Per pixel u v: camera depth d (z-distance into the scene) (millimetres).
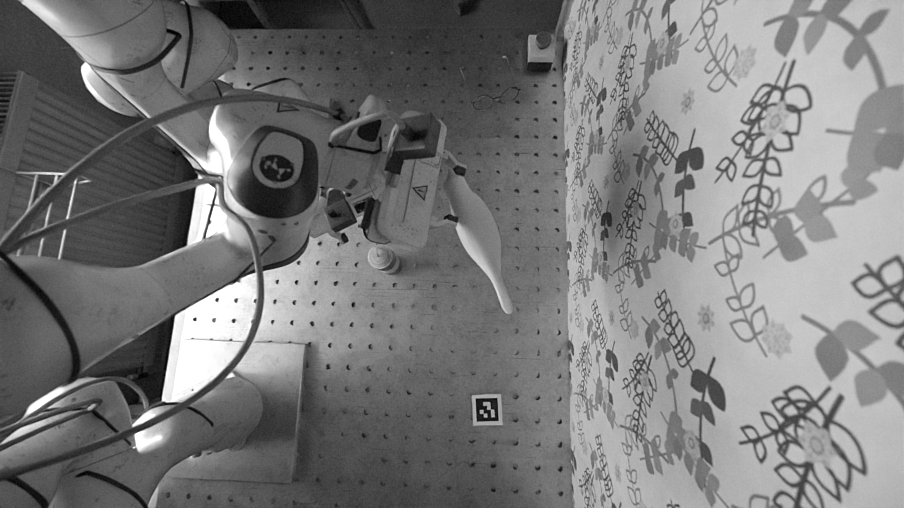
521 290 894
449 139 971
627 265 555
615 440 582
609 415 609
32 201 985
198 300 410
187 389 859
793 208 271
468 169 955
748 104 318
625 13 587
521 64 1001
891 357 206
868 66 222
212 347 883
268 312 911
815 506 248
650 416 473
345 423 857
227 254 432
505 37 1018
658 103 474
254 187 356
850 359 228
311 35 1045
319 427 858
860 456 221
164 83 493
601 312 658
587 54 781
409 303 900
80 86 1253
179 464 839
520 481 820
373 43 1032
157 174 1465
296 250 471
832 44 245
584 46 804
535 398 861
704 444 365
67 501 473
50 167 1090
